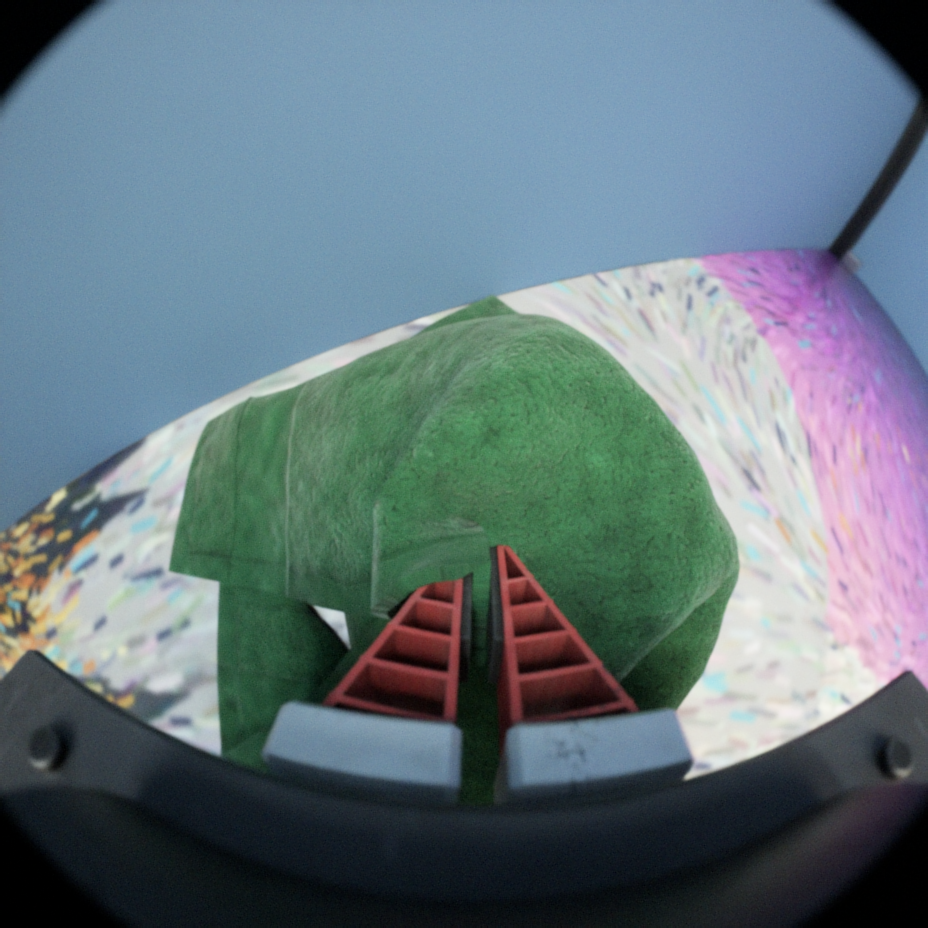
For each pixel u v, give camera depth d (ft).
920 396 0.806
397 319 0.645
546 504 0.303
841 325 0.862
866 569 0.498
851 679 0.398
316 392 0.443
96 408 0.422
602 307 0.719
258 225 0.368
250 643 0.412
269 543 0.443
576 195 0.540
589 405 0.295
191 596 0.443
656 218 0.661
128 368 0.414
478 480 0.290
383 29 0.211
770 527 0.536
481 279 0.647
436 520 0.296
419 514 0.291
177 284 0.367
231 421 0.489
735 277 0.849
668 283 0.784
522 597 0.269
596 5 0.215
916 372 0.881
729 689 0.420
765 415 0.639
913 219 0.623
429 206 0.464
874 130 0.397
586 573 0.283
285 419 0.451
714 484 0.565
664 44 0.273
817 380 0.711
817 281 0.969
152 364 0.439
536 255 0.646
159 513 0.489
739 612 0.473
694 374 0.664
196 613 0.434
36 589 0.387
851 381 0.738
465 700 0.311
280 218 0.376
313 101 0.263
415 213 0.466
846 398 0.702
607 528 0.286
